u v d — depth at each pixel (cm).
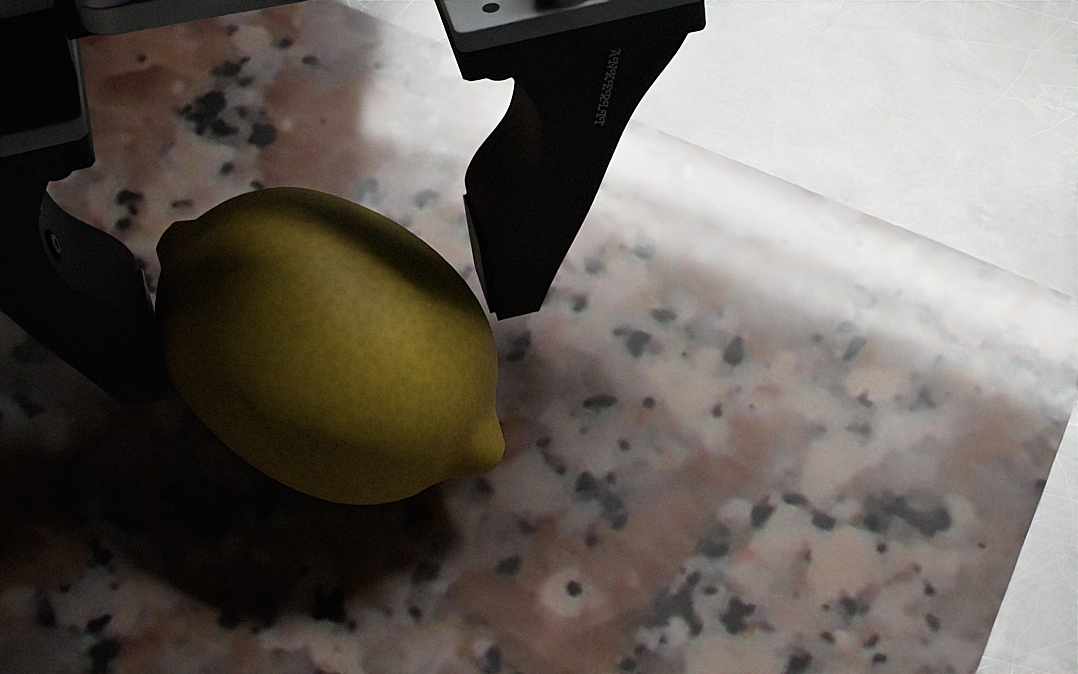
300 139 49.1
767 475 46.4
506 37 38.6
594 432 46.6
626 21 38.9
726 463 46.4
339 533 45.5
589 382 47.1
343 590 45.0
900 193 49.5
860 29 51.3
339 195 48.6
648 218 48.7
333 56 50.0
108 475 45.8
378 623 44.7
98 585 44.8
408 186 48.8
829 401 47.1
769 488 46.2
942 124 50.3
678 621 45.0
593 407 46.8
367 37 50.3
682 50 50.8
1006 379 47.5
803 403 47.1
